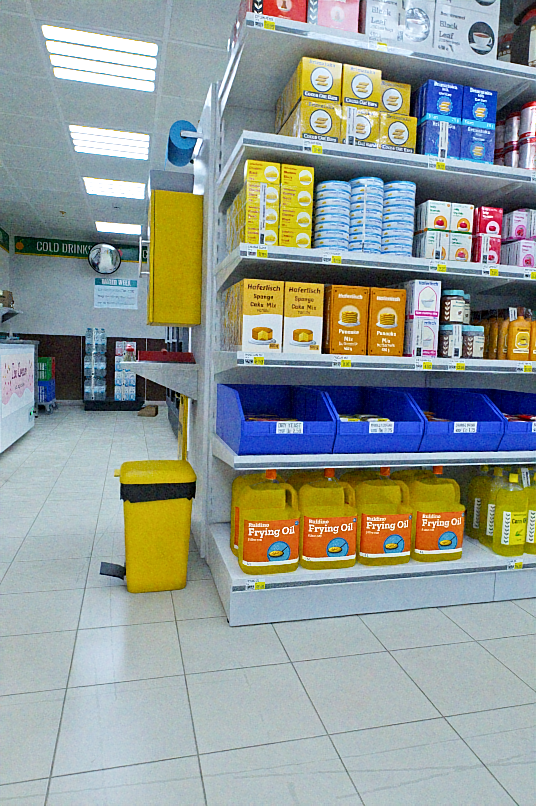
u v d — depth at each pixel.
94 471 3.801
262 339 1.682
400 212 1.754
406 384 2.389
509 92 1.893
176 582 1.974
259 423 1.661
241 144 1.613
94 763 1.150
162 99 3.295
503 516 1.953
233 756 1.183
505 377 2.512
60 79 3.067
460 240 1.816
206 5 2.372
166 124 3.656
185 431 2.474
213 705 1.350
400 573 1.828
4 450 4.427
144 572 1.939
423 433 1.812
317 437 1.720
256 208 1.637
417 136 1.800
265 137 1.603
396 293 1.779
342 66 1.674
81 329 7.732
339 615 1.819
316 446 1.738
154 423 6.288
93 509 2.923
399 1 1.683
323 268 1.839
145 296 7.906
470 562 1.893
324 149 1.651
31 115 3.583
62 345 7.686
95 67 2.919
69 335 7.696
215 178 2.097
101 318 7.784
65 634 1.656
